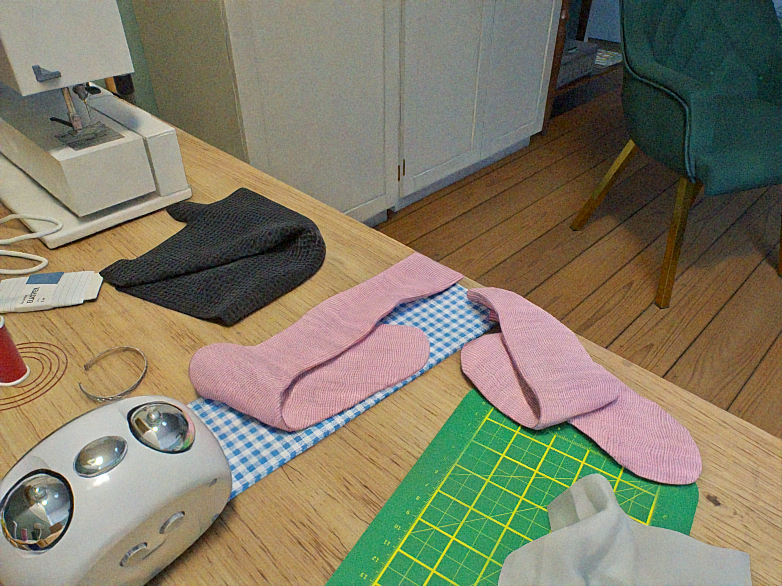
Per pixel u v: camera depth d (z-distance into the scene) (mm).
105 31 582
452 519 383
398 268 603
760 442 437
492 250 2016
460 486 403
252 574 356
